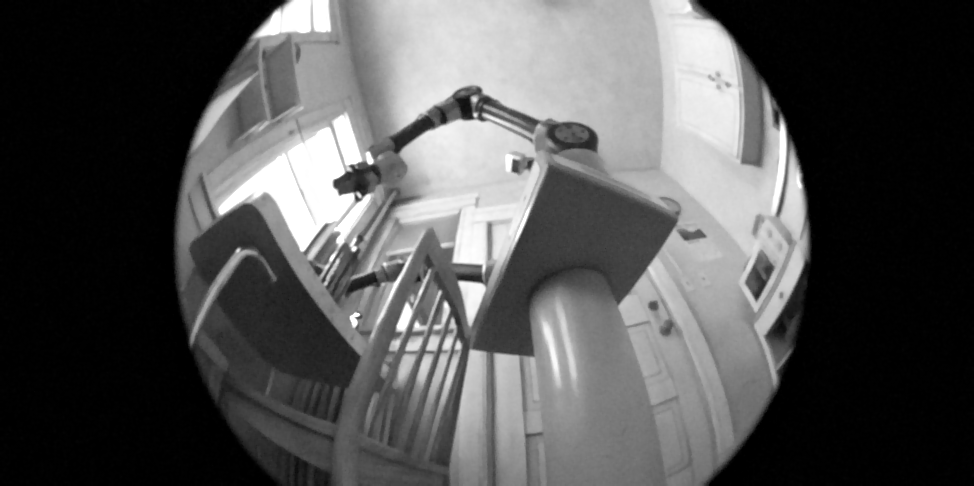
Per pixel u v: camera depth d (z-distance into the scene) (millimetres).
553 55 1747
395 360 366
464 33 1629
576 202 380
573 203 381
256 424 189
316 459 177
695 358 818
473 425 833
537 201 380
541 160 377
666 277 1221
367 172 634
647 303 1154
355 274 1711
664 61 1568
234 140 599
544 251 435
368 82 1830
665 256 1370
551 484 226
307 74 1101
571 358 332
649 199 397
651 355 938
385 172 681
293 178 1226
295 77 798
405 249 1881
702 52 799
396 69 1789
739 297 969
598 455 211
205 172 444
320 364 646
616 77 1816
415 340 1195
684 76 1127
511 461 714
